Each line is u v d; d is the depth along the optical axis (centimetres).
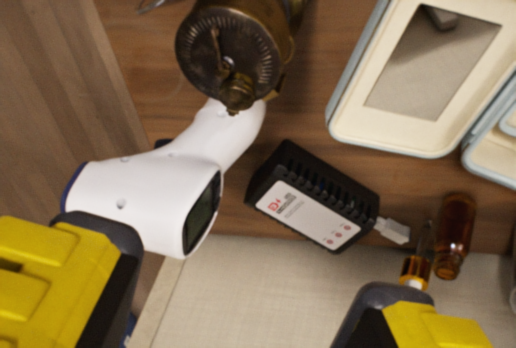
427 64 29.3
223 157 32.9
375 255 49.7
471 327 9.0
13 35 141.3
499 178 34.4
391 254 49.5
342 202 41.5
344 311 46.3
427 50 28.6
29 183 185.3
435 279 47.1
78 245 7.7
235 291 49.2
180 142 32.2
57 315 6.5
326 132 40.7
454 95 31.1
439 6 26.6
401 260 48.9
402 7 26.6
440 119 32.4
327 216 42.3
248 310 47.7
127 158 31.1
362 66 28.4
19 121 164.2
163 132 44.2
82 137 163.6
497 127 35.1
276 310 47.3
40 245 7.4
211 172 30.0
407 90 30.7
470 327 9.0
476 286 46.1
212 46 26.1
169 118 43.0
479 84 30.4
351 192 42.4
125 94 147.9
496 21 27.3
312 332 45.4
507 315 43.9
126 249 8.1
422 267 41.5
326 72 37.0
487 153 35.4
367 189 43.6
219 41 25.9
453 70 29.7
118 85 146.1
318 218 42.7
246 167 45.1
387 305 9.0
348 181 42.8
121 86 146.2
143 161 30.6
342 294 47.4
